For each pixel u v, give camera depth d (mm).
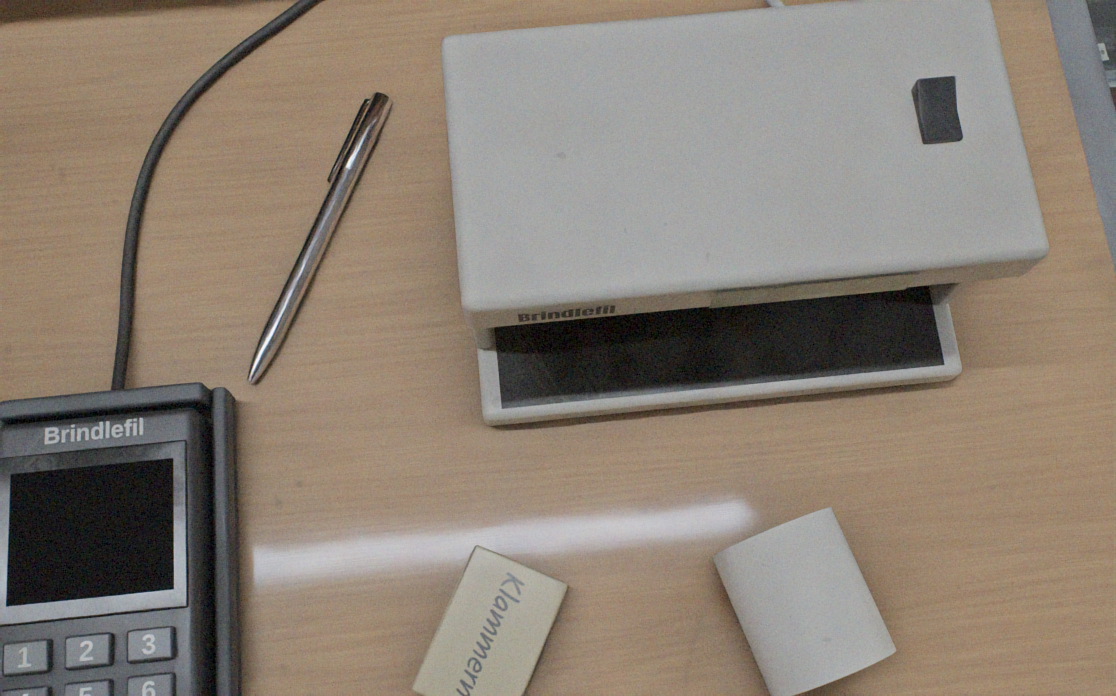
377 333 481
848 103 388
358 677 441
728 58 393
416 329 481
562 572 453
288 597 449
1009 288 488
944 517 460
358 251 491
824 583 403
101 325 481
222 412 450
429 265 490
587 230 374
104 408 440
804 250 372
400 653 443
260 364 469
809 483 463
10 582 414
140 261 489
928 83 383
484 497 461
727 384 456
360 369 476
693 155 382
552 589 433
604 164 381
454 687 422
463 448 467
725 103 388
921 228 375
